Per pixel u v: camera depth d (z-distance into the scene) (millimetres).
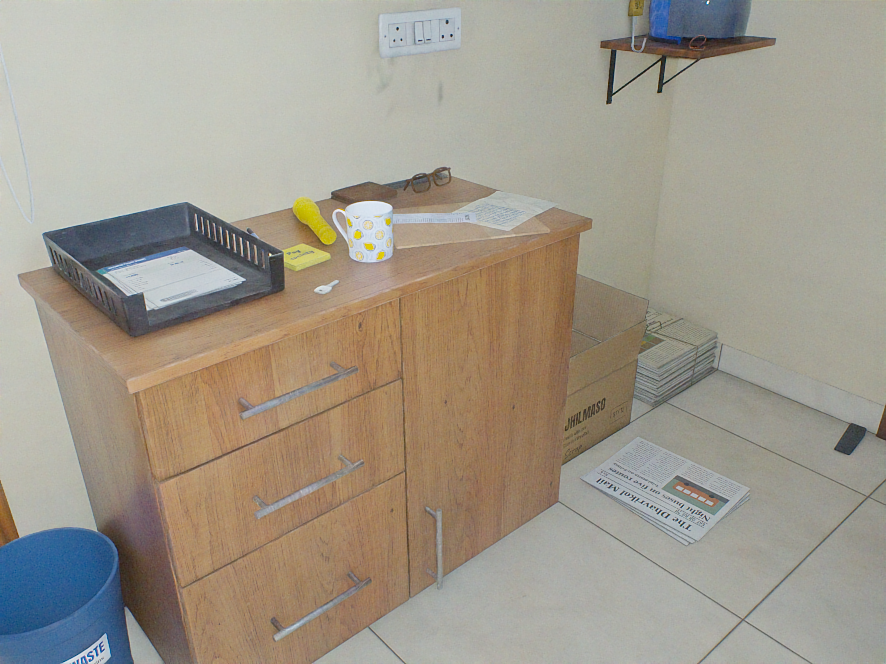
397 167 1753
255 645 1331
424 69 1708
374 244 1311
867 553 1797
